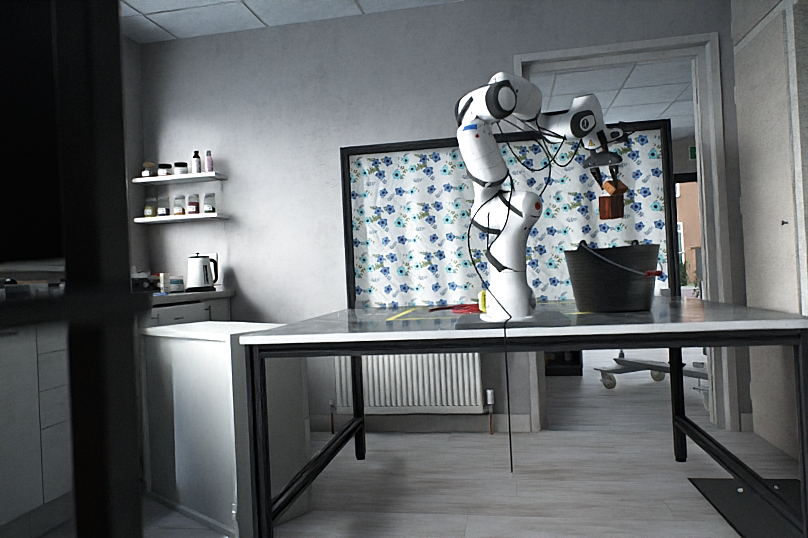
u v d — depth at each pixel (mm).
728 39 3139
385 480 2654
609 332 1582
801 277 2525
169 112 3741
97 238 274
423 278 2977
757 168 2873
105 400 274
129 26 3520
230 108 3665
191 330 2347
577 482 2515
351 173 3053
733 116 3134
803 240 2492
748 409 3122
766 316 1609
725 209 3129
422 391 3343
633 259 1918
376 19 3493
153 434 2565
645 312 1919
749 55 2900
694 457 2759
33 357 2142
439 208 2969
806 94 2475
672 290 2722
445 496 2431
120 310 266
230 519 2163
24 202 305
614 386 4304
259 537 1772
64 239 278
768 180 2760
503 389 3357
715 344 1546
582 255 1979
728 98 3139
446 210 2959
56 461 2224
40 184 300
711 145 3191
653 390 4226
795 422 2613
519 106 1787
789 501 1700
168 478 2482
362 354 1710
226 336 2116
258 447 1765
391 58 3476
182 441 2392
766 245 2816
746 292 3083
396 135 3471
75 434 277
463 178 2948
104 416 273
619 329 1578
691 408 3666
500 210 1745
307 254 3572
